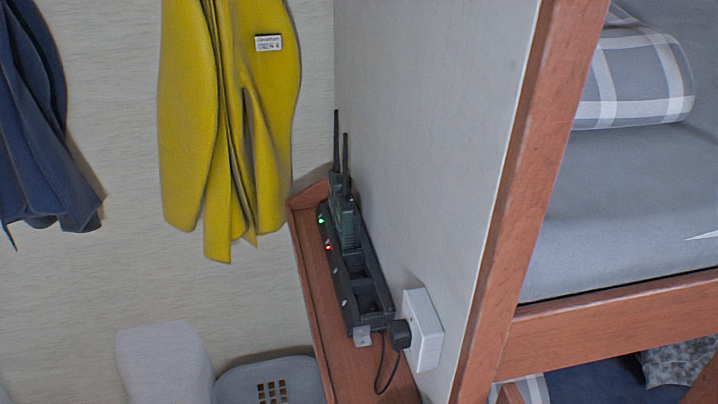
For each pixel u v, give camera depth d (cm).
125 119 123.4
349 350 97.7
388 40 81.4
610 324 70.5
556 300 66.9
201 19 96.4
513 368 71.8
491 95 51.3
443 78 62.4
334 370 94.6
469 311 64.8
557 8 39.5
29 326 156.1
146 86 119.8
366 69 97.1
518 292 60.5
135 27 111.4
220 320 173.3
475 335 64.1
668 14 118.1
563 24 40.3
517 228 53.6
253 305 172.4
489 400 135.0
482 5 50.5
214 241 129.8
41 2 104.3
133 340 169.4
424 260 79.0
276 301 173.7
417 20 68.1
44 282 147.3
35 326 156.6
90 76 115.5
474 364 68.0
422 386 89.5
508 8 46.0
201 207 143.8
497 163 52.0
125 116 123.0
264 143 117.9
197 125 107.8
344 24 109.7
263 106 121.1
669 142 80.1
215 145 115.8
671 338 77.2
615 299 67.3
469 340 65.7
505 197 51.4
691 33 109.6
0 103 99.3
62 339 162.4
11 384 169.7
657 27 111.4
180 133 113.2
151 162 131.9
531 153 47.8
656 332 75.0
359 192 118.2
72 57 112.1
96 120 122.0
